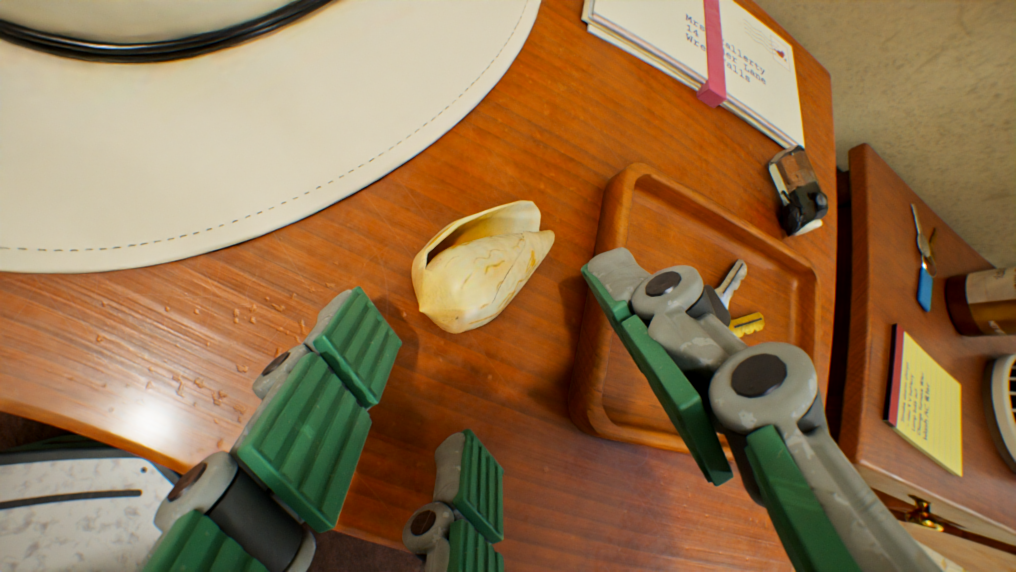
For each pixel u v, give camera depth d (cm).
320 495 7.0
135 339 12.4
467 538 10.2
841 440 29.6
